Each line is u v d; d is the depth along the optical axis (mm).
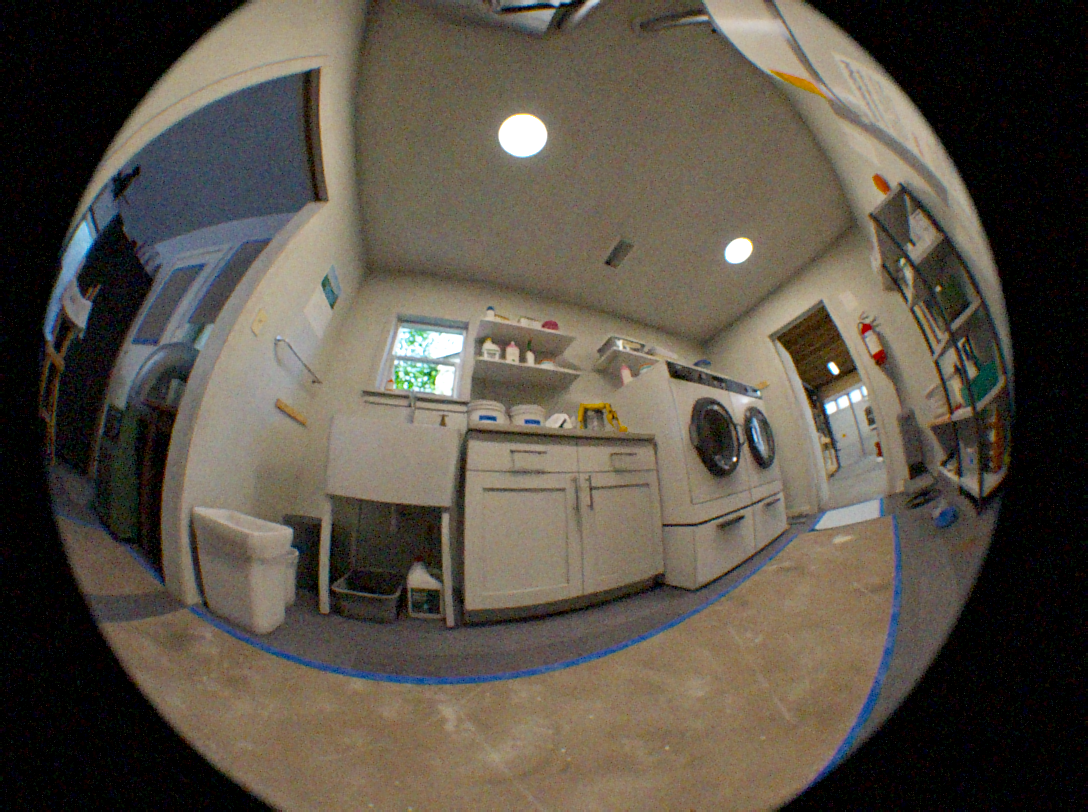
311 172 762
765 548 1124
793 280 1731
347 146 854
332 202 994
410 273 2055
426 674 431
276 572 480
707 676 306
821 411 4295
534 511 1039
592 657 545
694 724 161
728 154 919
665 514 1218
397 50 410
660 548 1128
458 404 1719
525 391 1939
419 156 1121
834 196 726
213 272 824
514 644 660
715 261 1841
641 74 594
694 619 636
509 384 1920
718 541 1017
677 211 1466
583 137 1056
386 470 917
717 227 1510
